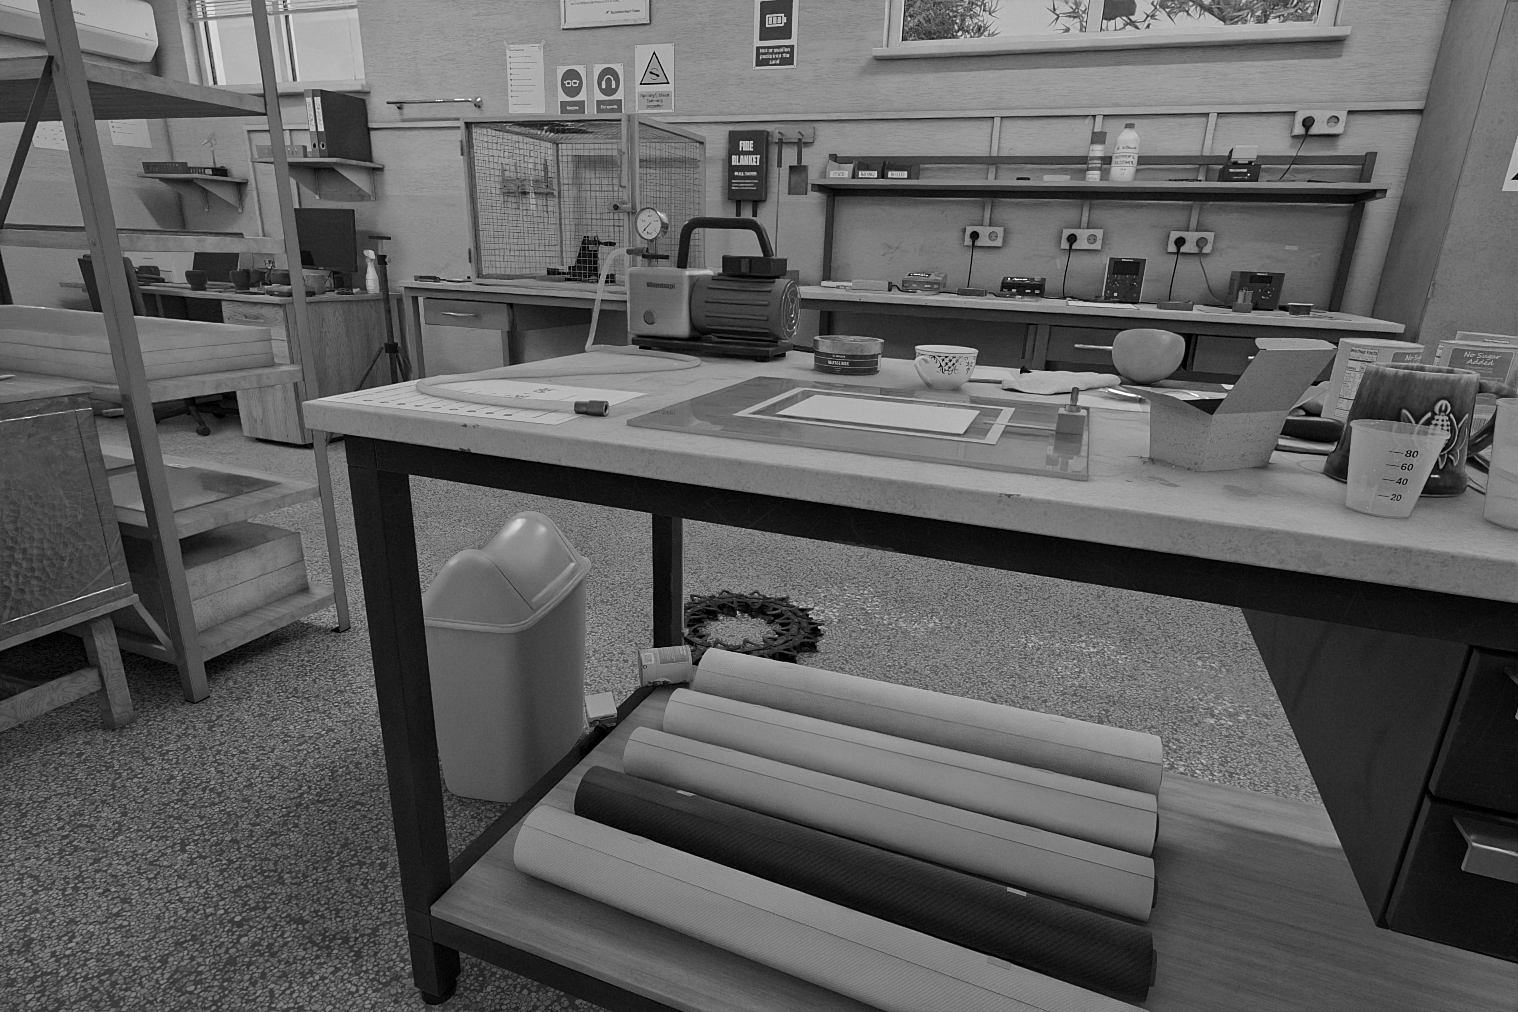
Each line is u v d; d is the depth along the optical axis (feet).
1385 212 9.361
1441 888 2.039
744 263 4.244
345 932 4.107
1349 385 2.885
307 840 4.720
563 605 5.162
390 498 3.017
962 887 3.407
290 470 12.073
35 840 4.639
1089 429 2.812
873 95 10.964
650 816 3.849
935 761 4.477
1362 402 2.267
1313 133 9.282
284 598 6.925
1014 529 2.076
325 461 6.795
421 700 3.321
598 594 8.199
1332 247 9.628
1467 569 1.750
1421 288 8.278
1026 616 8.076
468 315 11.380
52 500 5.006
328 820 4.888
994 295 9.488
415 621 3.227
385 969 3.908
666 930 3.463
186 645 5.905
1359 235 9.505
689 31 11.598
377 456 2.921
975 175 10.787
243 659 6.689
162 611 6.033
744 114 11.643
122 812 4.888
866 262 11.603
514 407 2.881
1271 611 2.003
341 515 10.219
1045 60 10.145
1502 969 3.431
